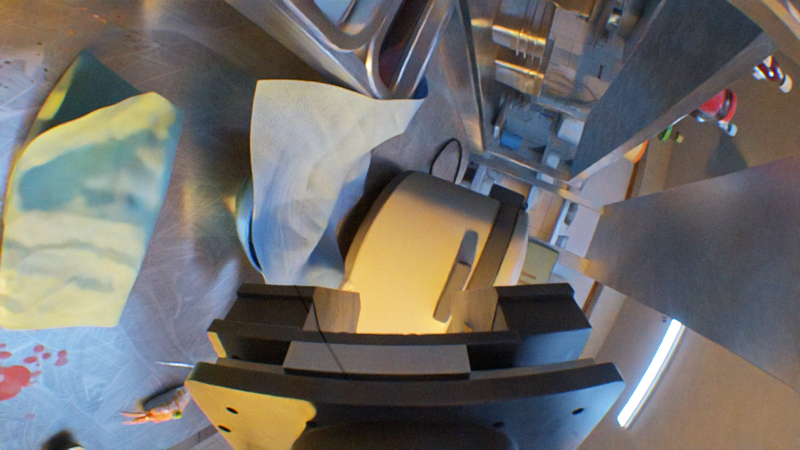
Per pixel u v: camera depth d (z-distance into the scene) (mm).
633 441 1309
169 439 240
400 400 55
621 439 1443
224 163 224
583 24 2378
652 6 1439
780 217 202
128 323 176
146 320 193
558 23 2582
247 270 302
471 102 734
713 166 1481
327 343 68
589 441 1807
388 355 65
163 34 127
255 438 66
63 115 84
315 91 195
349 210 471
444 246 459
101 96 104
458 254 451
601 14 2053
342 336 71
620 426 1461
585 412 58
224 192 236
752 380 622
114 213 121
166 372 225
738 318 254
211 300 264
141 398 198
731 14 155
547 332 73
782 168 200
